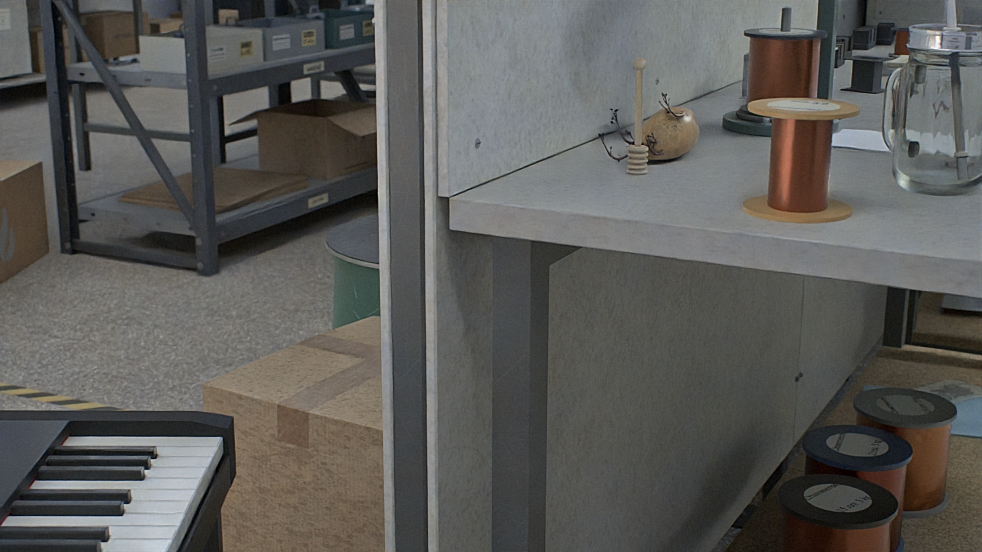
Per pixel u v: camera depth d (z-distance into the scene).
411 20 1.210
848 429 2.149
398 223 1.267
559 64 1.417
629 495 1.811
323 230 4.833
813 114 1.130
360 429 1.641
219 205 4.417
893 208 1.206
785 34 1.539
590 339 1.620
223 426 1.318
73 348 3.616
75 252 4.524
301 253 4.536
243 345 3.643
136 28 8.027
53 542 1.088
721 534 2.228
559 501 1.599
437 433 1.308
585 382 1.624
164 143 6.400
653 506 1.905
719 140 1.517
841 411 2.658
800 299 2.494
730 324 2.122
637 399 1.791
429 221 1.252
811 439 2.110
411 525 1.345
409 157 1.245
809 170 1.162
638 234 1.166
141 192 4.566
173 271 4.324
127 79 4.292
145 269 4.345
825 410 3.210
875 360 2.941
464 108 1.247
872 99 1.802
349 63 4.814
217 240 4.286
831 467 2.043
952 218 1.171
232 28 4.501
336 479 1.680
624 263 1.687
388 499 1.351
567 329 1.555
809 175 1.163
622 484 1.782
